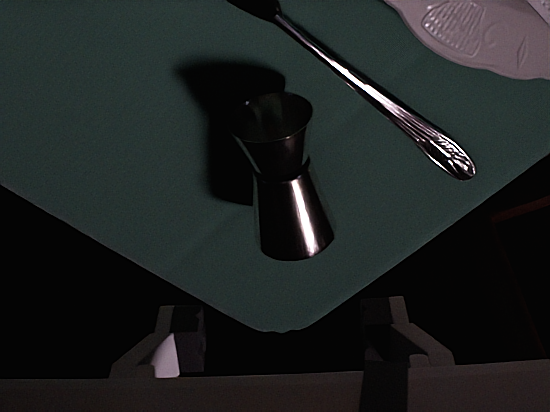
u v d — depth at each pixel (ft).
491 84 1.223
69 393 0.701
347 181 1.335
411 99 1.232
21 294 4.973
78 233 4.656
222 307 1.527
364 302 0.854
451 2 1.060
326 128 1.257
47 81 1.155
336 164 1.308
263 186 1.192
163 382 0.714
